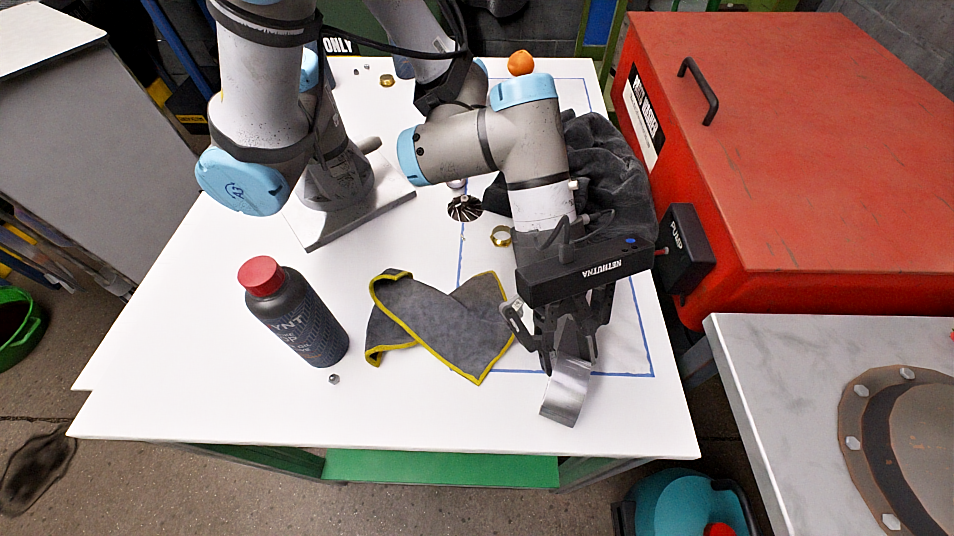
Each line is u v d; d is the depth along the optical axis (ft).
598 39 5.376
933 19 2.470
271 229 1.934
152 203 4.032
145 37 6.960
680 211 1.960
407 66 2.693
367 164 1.997
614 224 1.891
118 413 1.404
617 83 3.308
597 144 2.181
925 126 2.105
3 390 4.217
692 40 2.733
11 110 2.915
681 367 1.965
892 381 1.416
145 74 7.423
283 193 1.344
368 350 1.440
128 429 1.371
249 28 0.909
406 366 1.501
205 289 1.723
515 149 1.114
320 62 1.116
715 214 1.811
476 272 1.760
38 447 3.867
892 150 1.984
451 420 1.379
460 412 1.395
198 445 1.761
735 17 2.955
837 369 1.461
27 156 3.092
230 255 1.837
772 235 1.652
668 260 2.013
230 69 1.028
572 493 3.588
